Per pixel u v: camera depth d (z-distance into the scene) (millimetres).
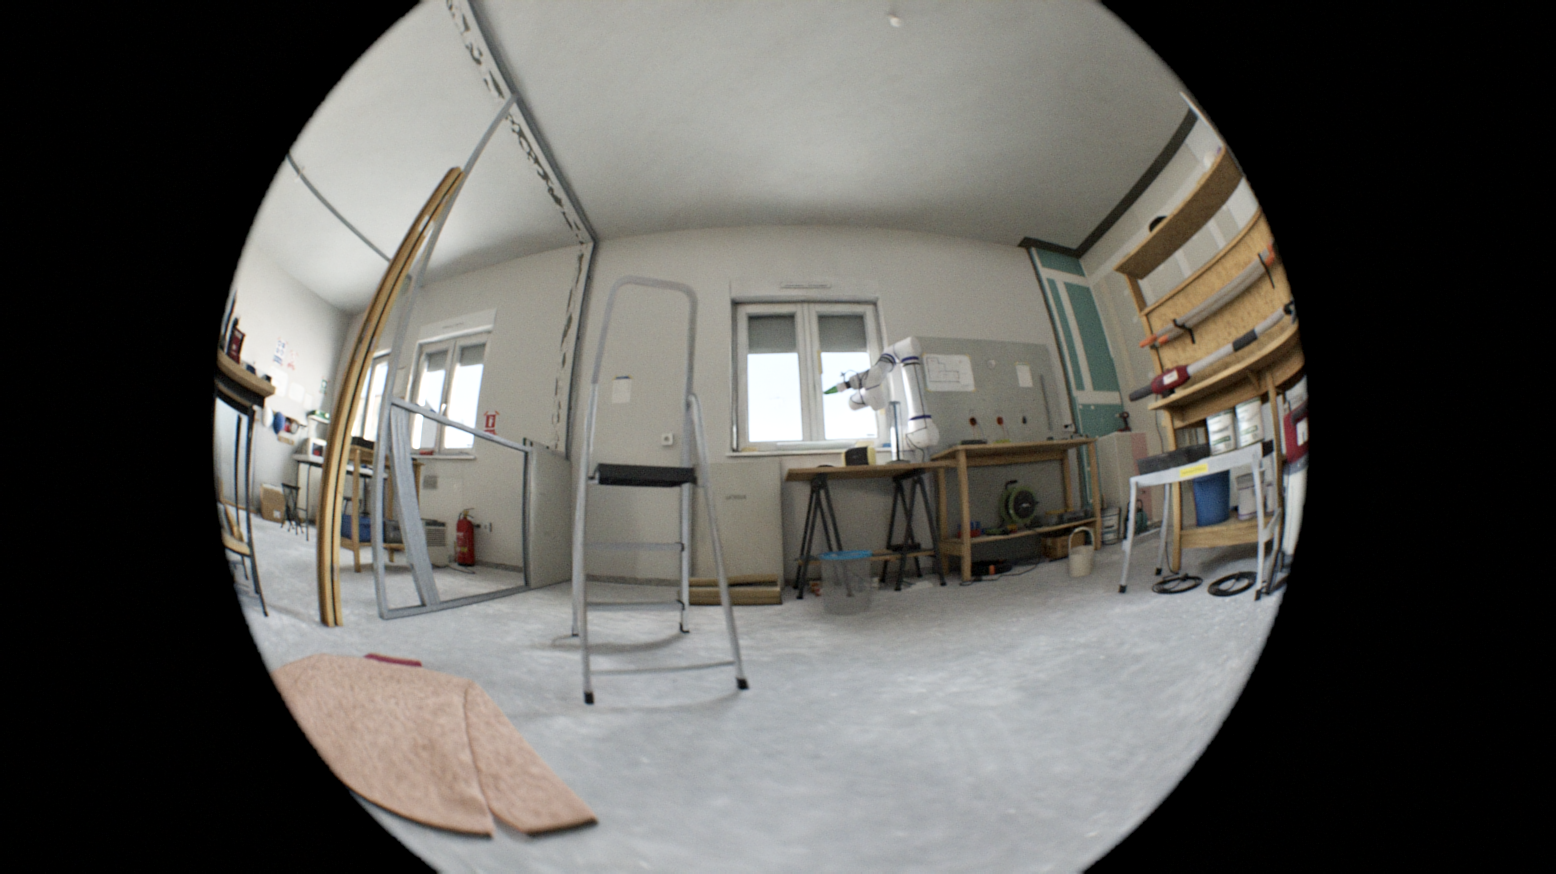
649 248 3307
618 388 3037
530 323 3188
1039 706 583
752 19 1334
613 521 2829
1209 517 898
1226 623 367
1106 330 3020
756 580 2253
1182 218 809
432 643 900
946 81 1641
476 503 2861
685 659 1216
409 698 489
